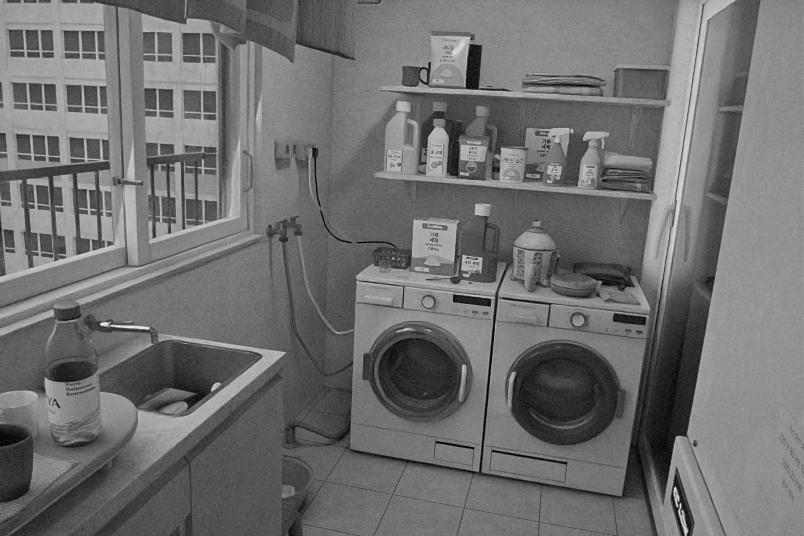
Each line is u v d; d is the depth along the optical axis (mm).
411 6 3091
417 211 3302
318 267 3369
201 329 2271
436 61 2752
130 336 1877
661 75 2567
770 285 559
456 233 2791
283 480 2671
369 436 2924
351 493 2649
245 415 1655
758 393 559
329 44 1729
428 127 3030
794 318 497
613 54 2925
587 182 2690
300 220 3059
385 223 3357
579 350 2568
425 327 2712
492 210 3210
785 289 523
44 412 1265
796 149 531
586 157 2678
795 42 558
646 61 2898
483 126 2975
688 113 2794
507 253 3239
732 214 715
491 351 2764
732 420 623
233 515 1646
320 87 3120
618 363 2581
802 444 454
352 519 2479
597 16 2906
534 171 2965
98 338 1739
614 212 3073
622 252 3104
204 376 1881
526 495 2703
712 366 717
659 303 3008
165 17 1399
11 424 1017
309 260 3231
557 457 2732
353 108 3266
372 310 2785
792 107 550
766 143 612
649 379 3043
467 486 2747
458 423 2804
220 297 2381
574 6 2920
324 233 3402
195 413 1459
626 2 2865
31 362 1512
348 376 3600
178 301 2108
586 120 3014
